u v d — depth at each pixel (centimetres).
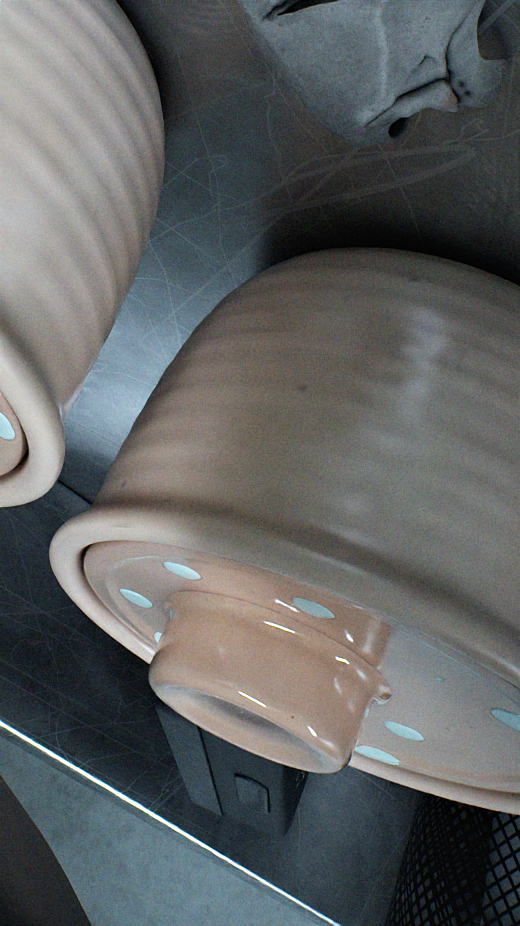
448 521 16.8
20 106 16.2
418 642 17.1
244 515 17.1
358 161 20.2
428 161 19.4
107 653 41.2
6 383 15.4
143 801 40.6
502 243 20.3
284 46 16.1
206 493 17.9
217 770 31.8
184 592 20.5
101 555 20.3
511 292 20.0
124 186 18.1
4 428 17.3
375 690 19.9
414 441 17.5
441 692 18.8
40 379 16.0
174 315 27.8
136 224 18.8
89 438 37.1
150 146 19.0
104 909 42.1
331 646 19.2
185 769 33.4
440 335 18.8
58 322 16.8
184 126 21.5
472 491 17.1
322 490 17.2
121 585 21.8
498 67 16.6
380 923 45.0
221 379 19.7
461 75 16.4
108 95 17.7
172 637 20.3
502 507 17.1
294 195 21.8
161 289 27.0
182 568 19.2
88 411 35.3
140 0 19.2
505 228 19.9
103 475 39.4
